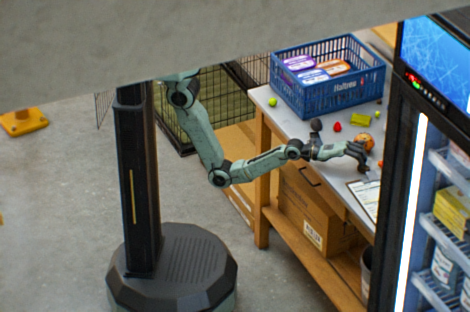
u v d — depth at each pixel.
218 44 0.524
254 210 5.020
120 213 5.208
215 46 0.524
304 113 4.363
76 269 4.881
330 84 4.285
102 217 5.183
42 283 4.805
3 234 5.080
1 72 0.477
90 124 5.830
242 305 4.692
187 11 0.505
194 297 4.388
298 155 4.021
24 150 5.633
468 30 2.630
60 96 0.499
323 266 4.520
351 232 4.556
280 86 4.436
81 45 0.488
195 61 0.524
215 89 6.053
